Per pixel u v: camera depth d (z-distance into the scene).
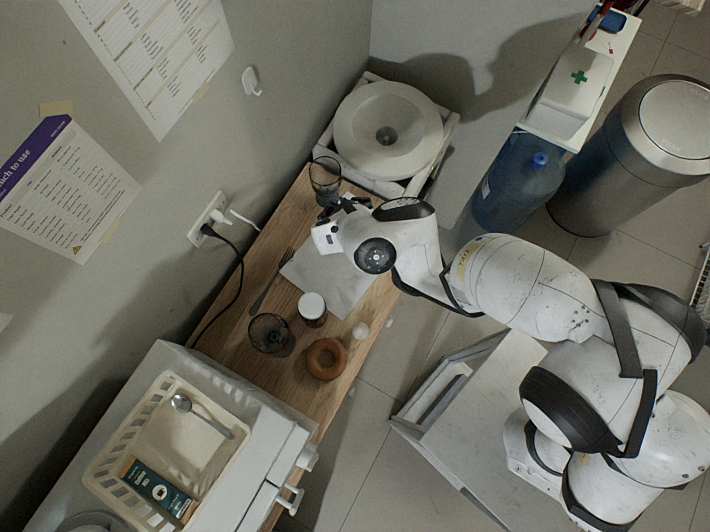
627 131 1.517
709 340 1.792
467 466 1.027
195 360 0.821
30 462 0.794
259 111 0.911
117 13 0.505
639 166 1.529
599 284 0.506
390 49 1.288
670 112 1.522
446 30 1.131
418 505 1.750
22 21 0.420
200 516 0.736
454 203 1.862
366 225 0.746
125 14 0.515
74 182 0.567
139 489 0.735
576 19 0.941
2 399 0.648
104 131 0.571
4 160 0.470
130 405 0.785
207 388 0.795
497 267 0.532
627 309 0.486
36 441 0.778
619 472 0.561
